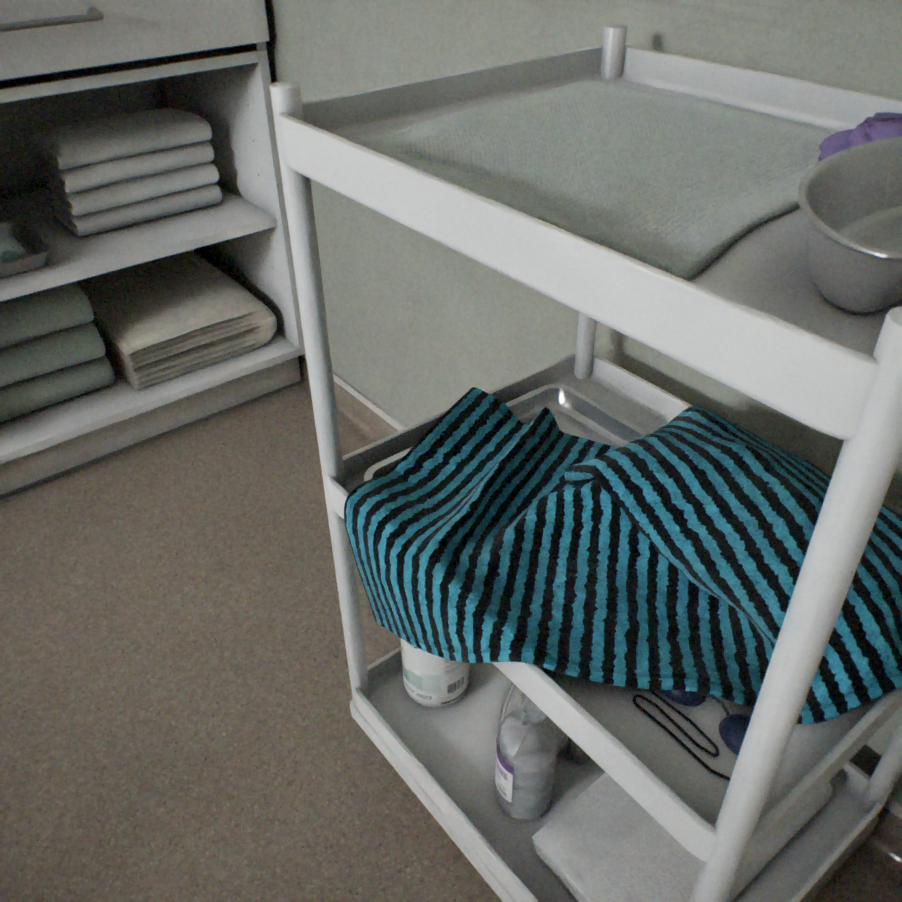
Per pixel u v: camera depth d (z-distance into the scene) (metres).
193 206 1.619
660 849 0.821
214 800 1.055
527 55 0.970
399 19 1.131
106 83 1.287
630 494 0.717
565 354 1.123
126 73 1.298
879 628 0.595
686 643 0.662
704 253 0.448
